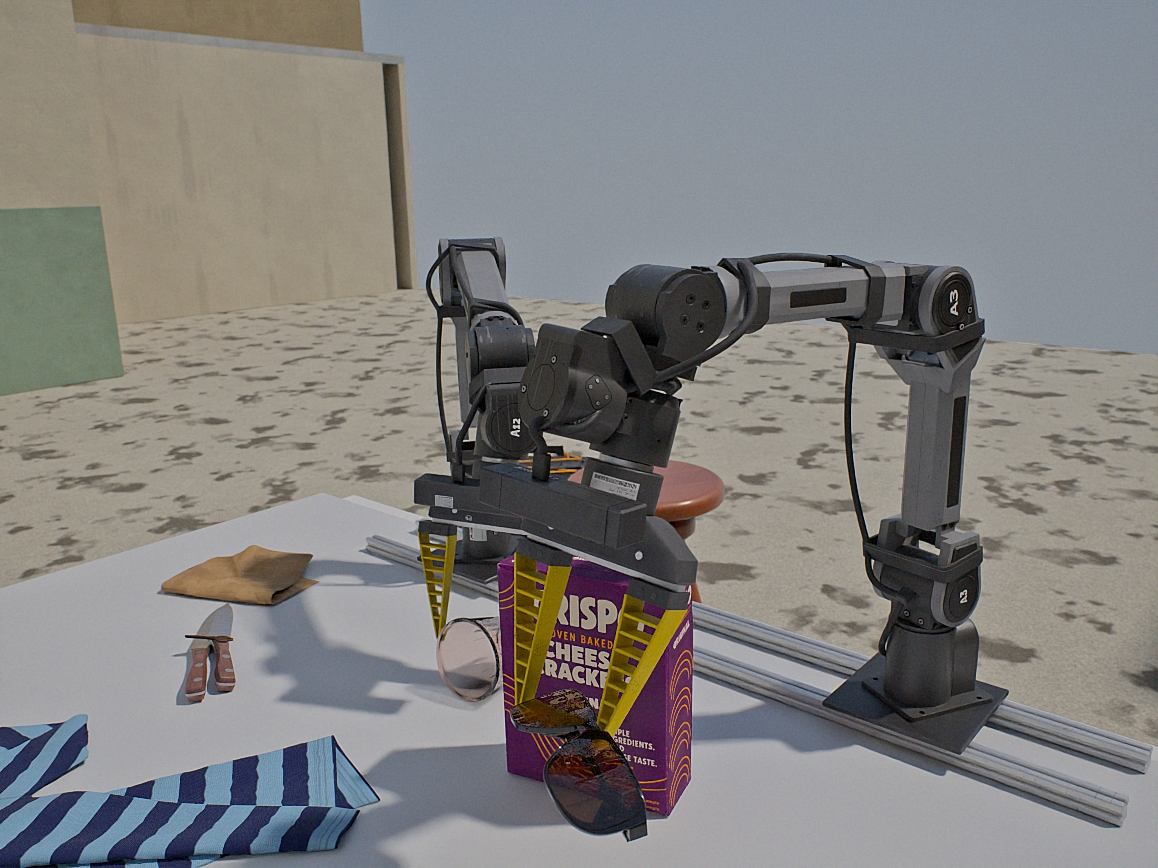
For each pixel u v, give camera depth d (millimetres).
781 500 4124
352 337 8701
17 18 6225
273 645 1159
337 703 1027
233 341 8597
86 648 1160
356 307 10801
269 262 10914
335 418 5708
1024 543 3599
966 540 894
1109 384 6238
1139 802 843
